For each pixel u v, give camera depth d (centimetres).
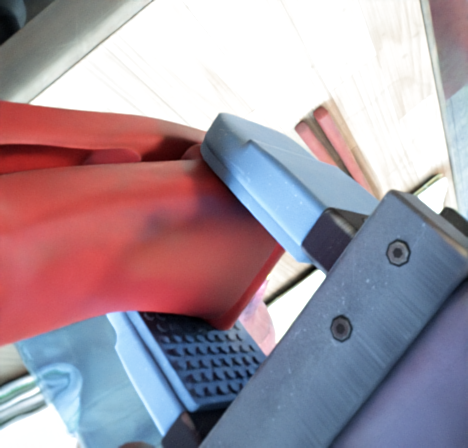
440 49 96.8
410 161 48.0
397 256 11.0
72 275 10.6
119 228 11.4
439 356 10.1
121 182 12.1
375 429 10.5
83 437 53.2
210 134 15.9
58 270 10.0
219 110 29.4
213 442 12.8
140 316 16.1
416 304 10.6
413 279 10.8
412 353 10.6
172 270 14.2
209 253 14.9
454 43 98.0
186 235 13.8
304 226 13.2
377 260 11.3
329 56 31.2
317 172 15.4
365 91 35.9
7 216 8.7
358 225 12.8
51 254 9.7
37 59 22.4
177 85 26.4
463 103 245.1
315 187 14.0
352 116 37.2
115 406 51.8
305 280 52.0
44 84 22.3
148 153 15.7
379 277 11.2
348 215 13.0
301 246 13.1
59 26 22.7
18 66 22.6
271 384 12.2
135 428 59.8
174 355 15.4
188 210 13.8
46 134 12.5
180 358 15.4
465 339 9.9
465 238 11.1
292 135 34.9
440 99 42.7
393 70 35.9
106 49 22.7
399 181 49.9
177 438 14.1
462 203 353.5
